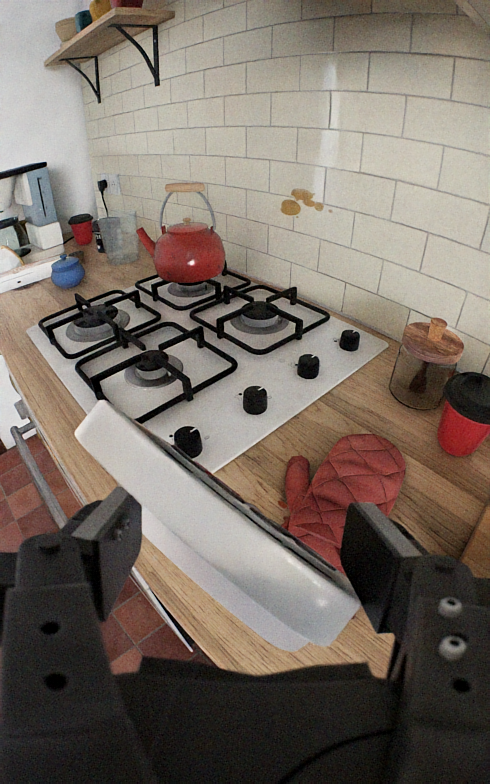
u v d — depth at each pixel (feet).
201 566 0.455
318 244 2.405
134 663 3.191
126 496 0.314
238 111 2.249
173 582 1.147
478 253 1.661
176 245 2.409
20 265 3.234
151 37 2.335
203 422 1.705
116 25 2.004
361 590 0.293
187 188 2.299
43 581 0.167
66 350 2.172
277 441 1.646
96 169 4.141
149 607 3.691
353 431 1.694
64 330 2.365
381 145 1.725
